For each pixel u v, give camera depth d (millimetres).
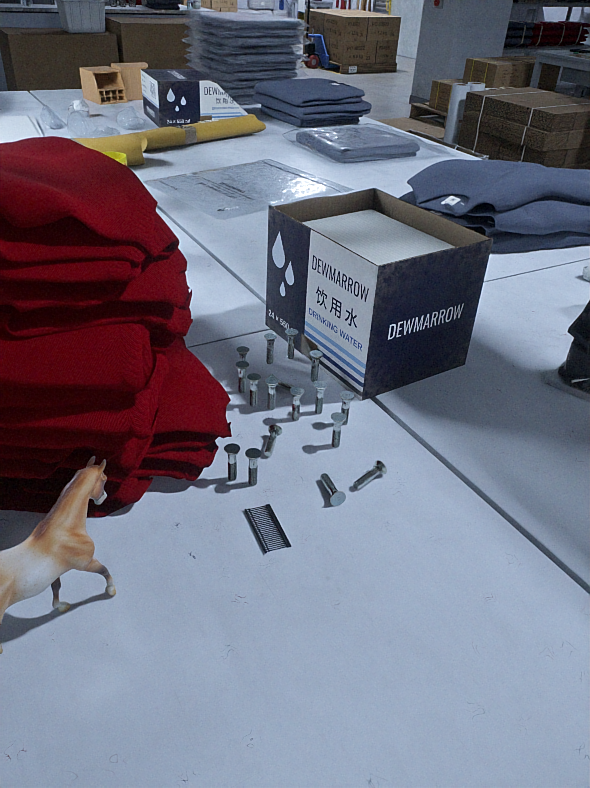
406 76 9783
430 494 860
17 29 5997
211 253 1514
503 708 620
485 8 7158
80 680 623
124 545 764
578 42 8705
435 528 809
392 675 642
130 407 720
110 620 679
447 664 655
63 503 617
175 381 919
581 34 8601
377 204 1215
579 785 566
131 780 552
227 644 662
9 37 5693
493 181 1642
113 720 593
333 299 1017
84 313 721
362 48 9687
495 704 622
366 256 1012
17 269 688
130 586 716
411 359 1050
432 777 565
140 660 643
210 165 2104
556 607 719
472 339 1218
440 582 740
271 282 1166
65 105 2738
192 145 2302
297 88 2634
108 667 635
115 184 773
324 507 831
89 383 690
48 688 615
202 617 687
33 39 5785
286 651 658
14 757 564
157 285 743
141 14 6610
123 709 602
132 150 1994
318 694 622
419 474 892
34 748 570
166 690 619
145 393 737
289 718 601
